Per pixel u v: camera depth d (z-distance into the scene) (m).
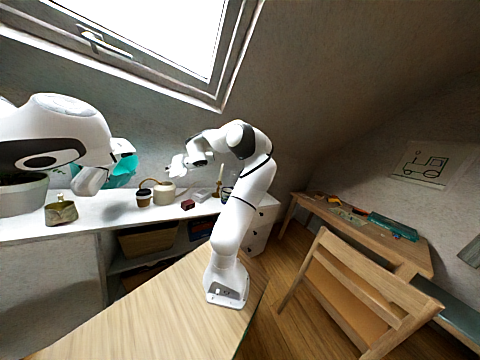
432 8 0.534
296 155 1.504
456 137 0.943
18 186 0.395
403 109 1.163
